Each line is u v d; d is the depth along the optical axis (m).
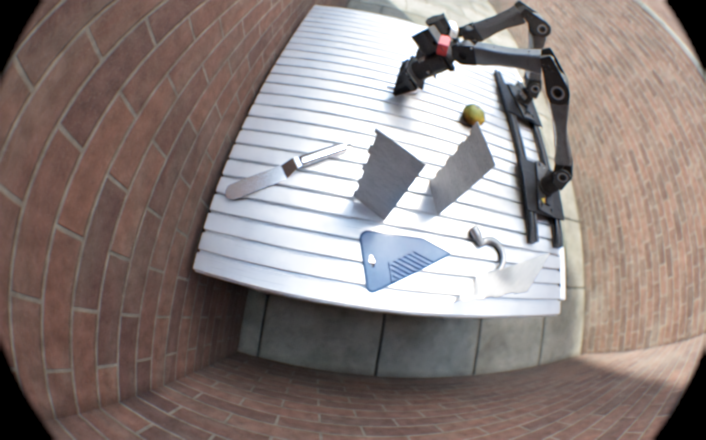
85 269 0.223
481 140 0.433
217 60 0.501
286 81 0.735
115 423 0.165
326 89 0.744
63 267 0.173
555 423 0.362
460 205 0.659
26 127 0.080
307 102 0.712
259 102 0.692
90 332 0.214
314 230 0.583
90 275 0.234
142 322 0.376
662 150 0.766
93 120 0.203
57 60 0.093
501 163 0.740
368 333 1.246
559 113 0.464
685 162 0.524
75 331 0.178
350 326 1.248
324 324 1.235
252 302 1.218
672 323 0.472
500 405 0.633
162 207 0.444
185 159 0.502
